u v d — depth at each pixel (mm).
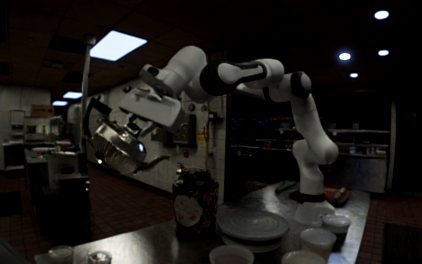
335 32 2308
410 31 1887
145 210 3387
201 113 3496
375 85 4273
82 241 2166
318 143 861
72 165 2172
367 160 3960
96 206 3351
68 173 2120
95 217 2897
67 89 6072
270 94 884
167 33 2656
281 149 5463
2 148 4743
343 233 704
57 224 1987
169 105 543
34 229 2224
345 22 2031
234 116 9503
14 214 2511
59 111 11078
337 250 659
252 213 887
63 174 2000
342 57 3087
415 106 4961
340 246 684
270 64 750
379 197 3932
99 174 5909
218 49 3234
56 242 1992
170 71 570
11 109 4883
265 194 1420
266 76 716
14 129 4605
